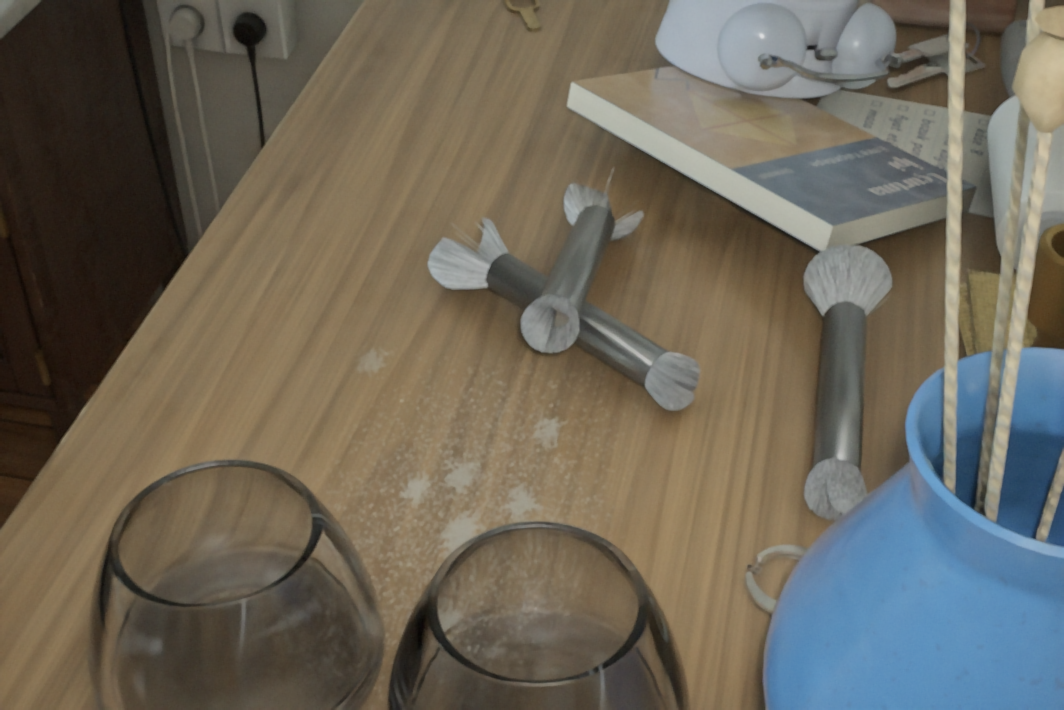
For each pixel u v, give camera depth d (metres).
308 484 0.641
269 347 0.713
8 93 1.604
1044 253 0.547
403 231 0.787
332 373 0.698
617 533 0.617
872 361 0.702
